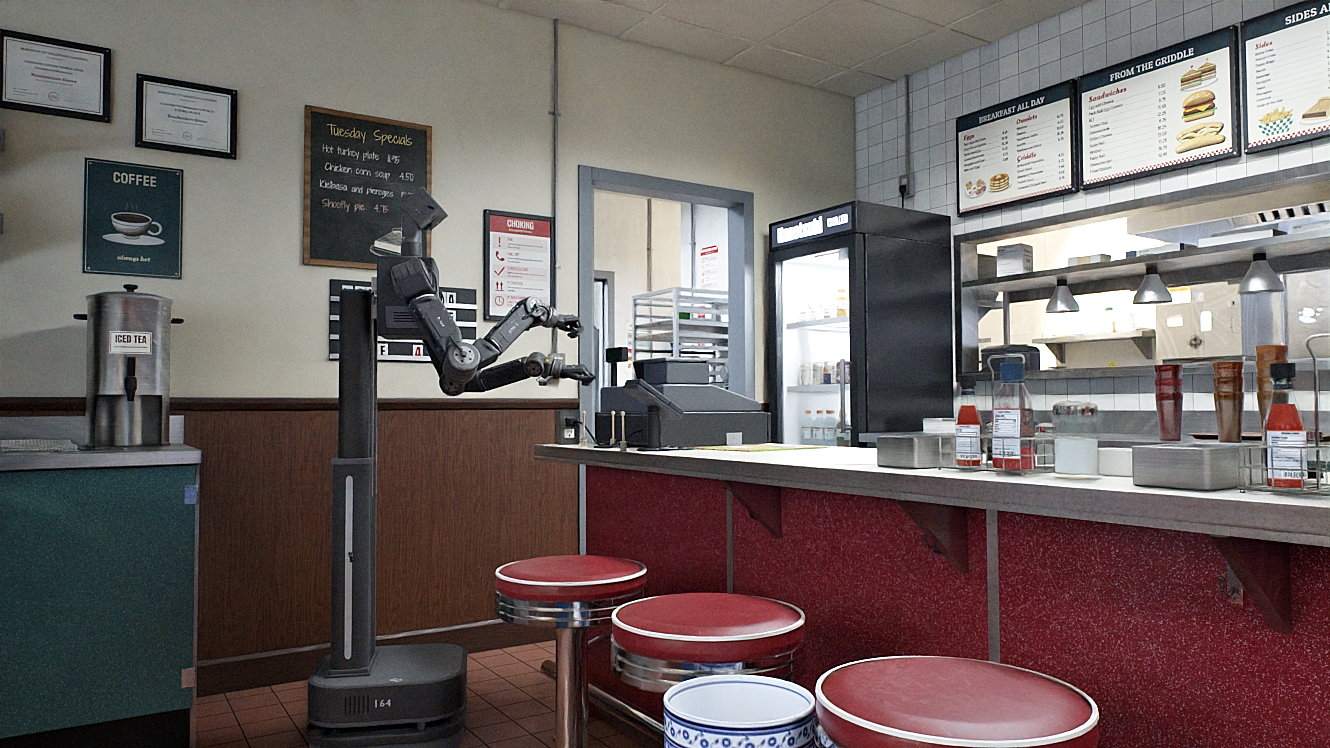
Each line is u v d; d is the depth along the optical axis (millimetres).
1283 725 1257
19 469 2420
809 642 2082
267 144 3400
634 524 2754
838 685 1187
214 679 3232
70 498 2511
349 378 2659
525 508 3927
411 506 3654
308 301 3462
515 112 3962
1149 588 1419
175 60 3240
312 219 3469
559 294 4051
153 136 3183
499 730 2860
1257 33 3313
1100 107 3825
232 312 3315
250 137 3368
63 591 2495
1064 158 3964
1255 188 3372
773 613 1594
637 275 7500
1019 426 1571
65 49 3049
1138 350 6891
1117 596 1463
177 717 2716
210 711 3052
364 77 3606
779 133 4796
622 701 2458
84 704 2513
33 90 2996
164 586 2629
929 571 1789
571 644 2052
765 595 2219
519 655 3725
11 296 2955
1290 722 1250
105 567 2551
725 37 4252
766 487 2151
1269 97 3276
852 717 1083
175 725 2712
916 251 4317
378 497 3583
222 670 3247
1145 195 3693
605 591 1945
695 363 2732
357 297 2672
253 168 3370
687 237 6527
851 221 4128
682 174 4442
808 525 2091
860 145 5070
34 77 2999
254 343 3352
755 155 4701
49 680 2471
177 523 2652
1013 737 1014
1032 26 4151
